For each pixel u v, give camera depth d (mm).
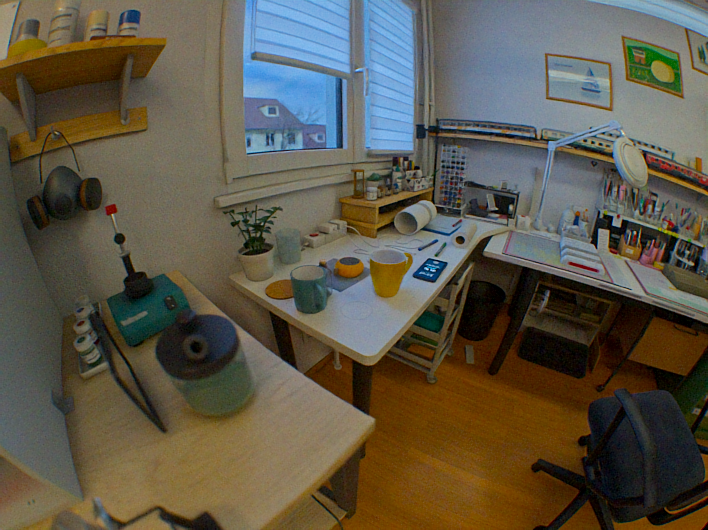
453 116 1510
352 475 315
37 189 277
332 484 359
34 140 231
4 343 108
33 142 231
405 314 582
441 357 1248
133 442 178
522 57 1052
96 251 431
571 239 1050
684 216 676
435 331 1090
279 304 621
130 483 131
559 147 1060
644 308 651
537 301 1378
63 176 294
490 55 1167
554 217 1338
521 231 1268
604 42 659
